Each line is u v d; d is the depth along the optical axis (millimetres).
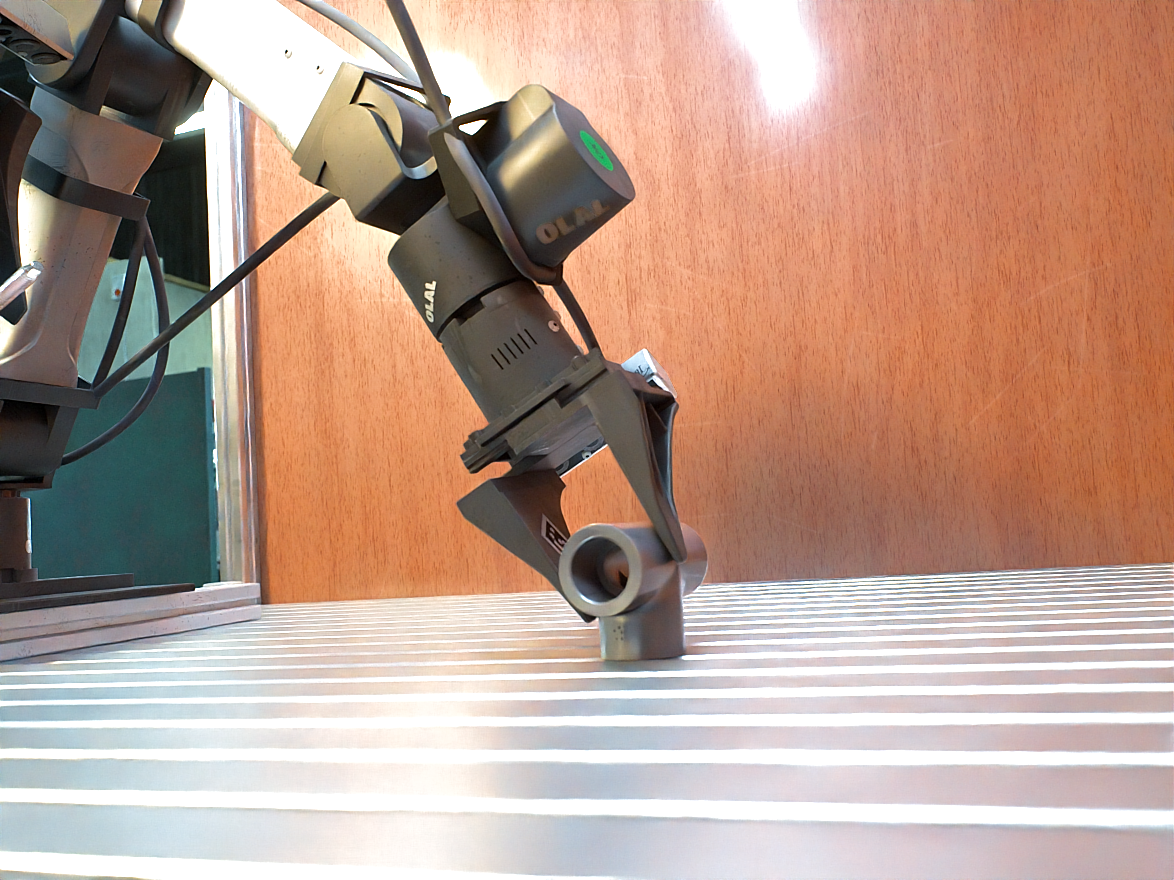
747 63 985
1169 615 483
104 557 4049
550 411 462
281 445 1120
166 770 280
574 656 475
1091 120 888
